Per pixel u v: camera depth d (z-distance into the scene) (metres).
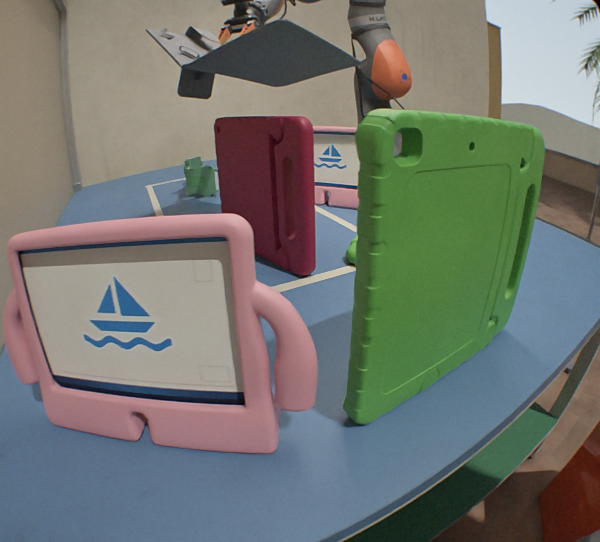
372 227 0.223
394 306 0.265
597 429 0.605
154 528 0.224
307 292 0.557
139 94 1.628
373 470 0.279
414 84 2.397
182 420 0.292
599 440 0.579
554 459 0.905
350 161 0.894
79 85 1.438
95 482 0.256
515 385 0.347
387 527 0.645
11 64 0.531
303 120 0.475
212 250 0.260
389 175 0.209
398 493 0.254
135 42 1.476
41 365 0.290
